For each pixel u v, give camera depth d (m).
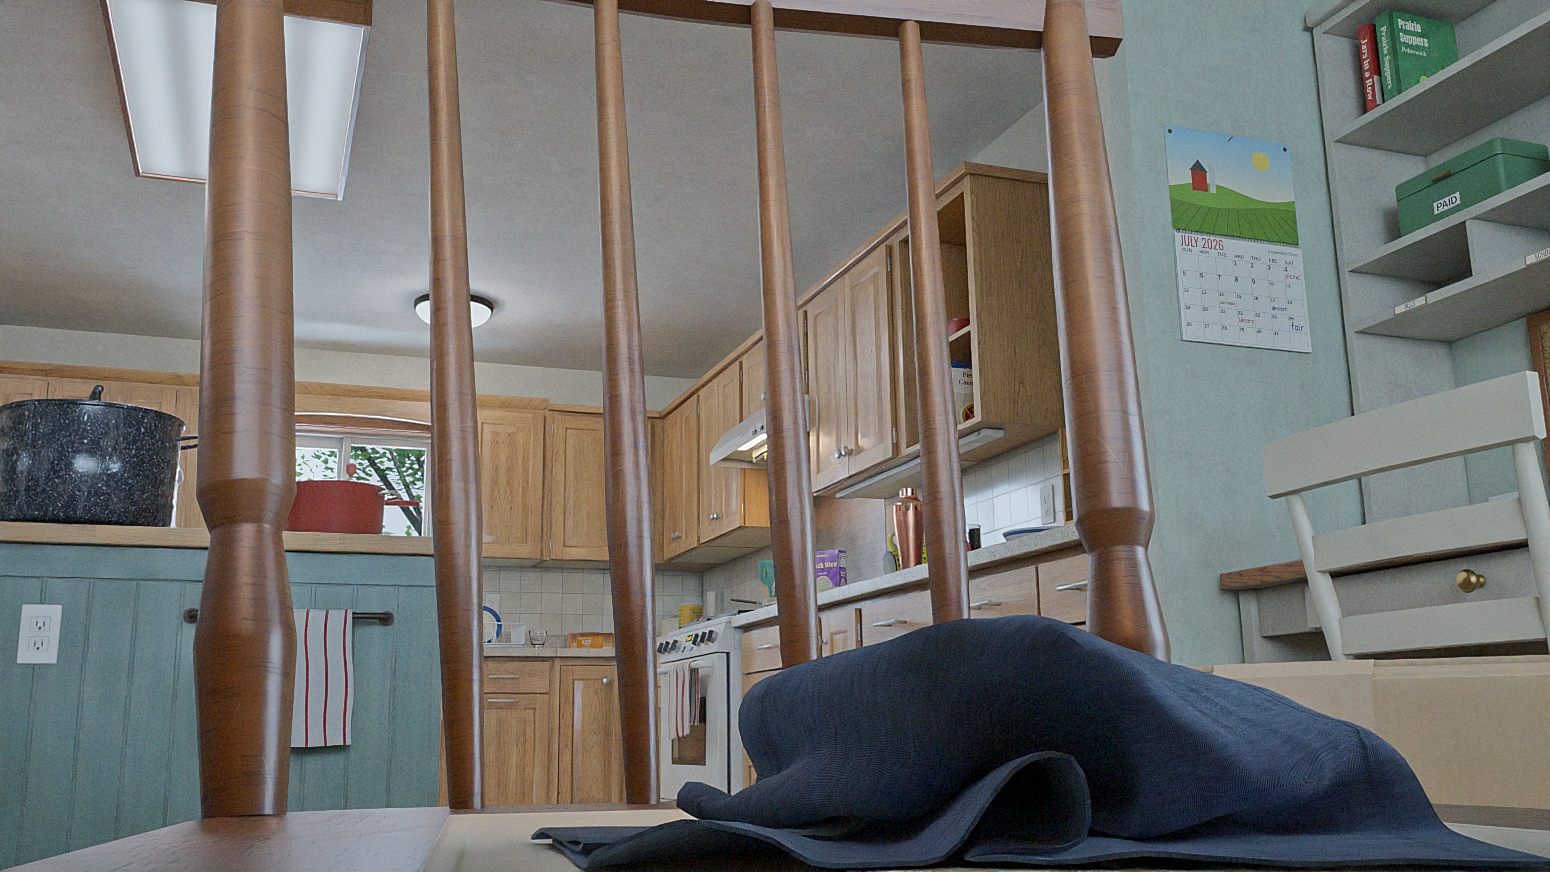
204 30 3.685
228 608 0.467
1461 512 1.776
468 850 0.261
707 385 6.540
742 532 6.063
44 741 2.655
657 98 4.319
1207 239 2.669
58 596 2.715
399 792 2.858
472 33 3.908
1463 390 1.754
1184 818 0.234
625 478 0.539
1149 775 0.234
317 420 6.900
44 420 2.818
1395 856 0.200
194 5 3.561
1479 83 2.549
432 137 0.585
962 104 4.391
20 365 6.193
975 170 4.149
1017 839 0.217
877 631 3.852
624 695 0.508
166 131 4.284
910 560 3.730
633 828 0.261
